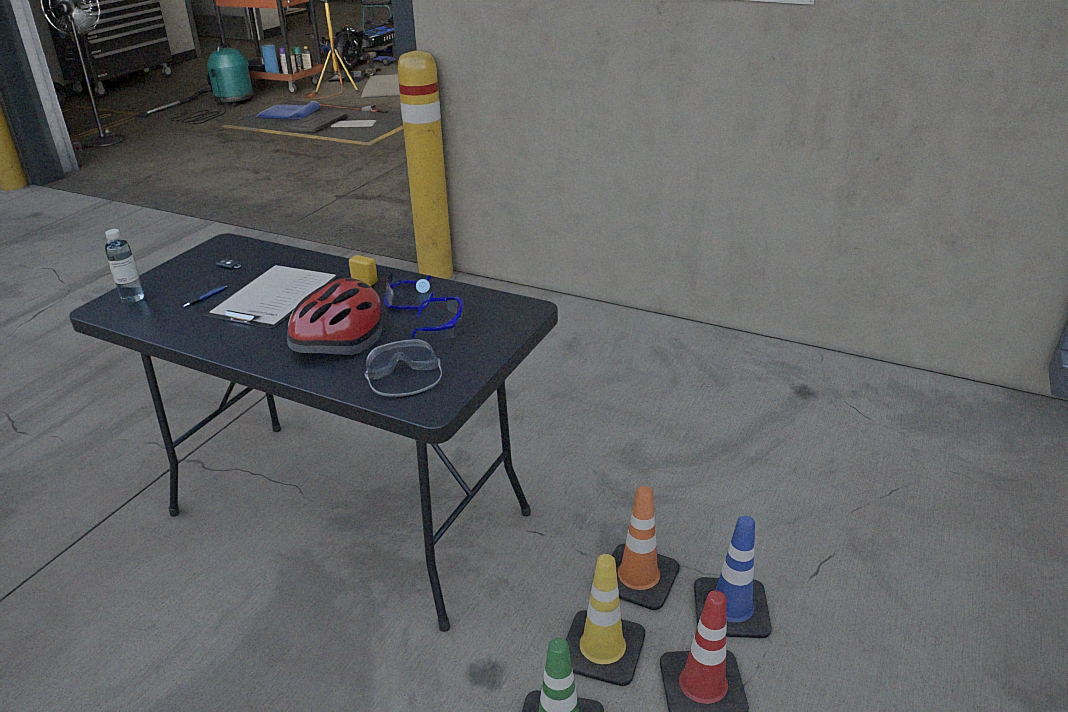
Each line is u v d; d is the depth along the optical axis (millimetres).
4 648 2095
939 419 2871
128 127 6370
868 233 2989
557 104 3302
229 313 2092
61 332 3552
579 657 2038
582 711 1907
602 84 3172
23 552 2399
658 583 2240
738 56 2887
